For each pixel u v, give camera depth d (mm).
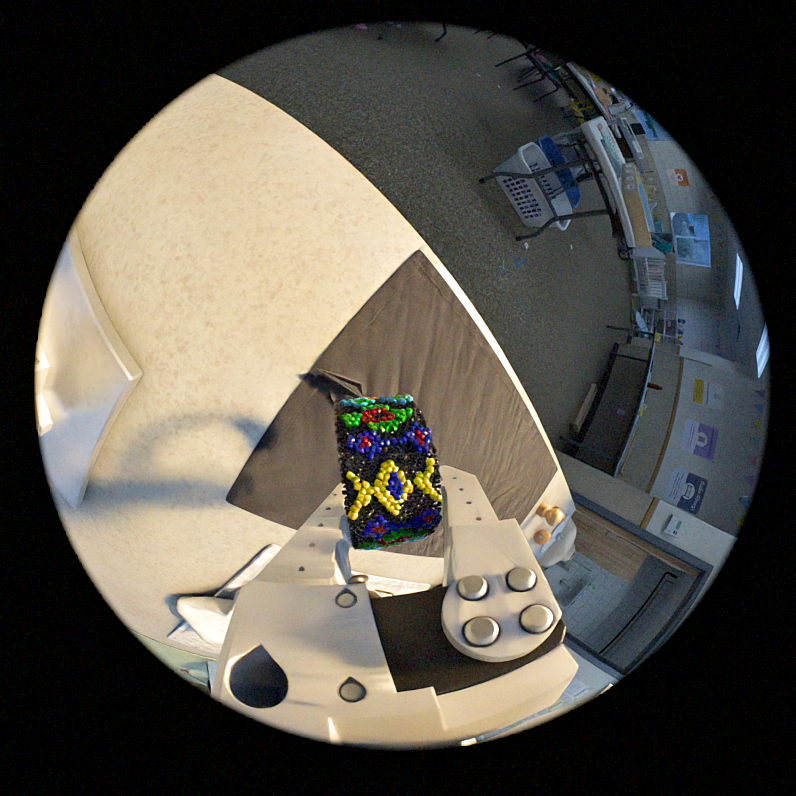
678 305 3257
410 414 84
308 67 317
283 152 89
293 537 58
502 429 253
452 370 194
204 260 91
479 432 233
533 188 881
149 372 87
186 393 104
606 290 2201
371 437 73
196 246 86
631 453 1870
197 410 109
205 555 122
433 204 885
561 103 1167
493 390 227
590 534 2628
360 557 203
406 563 243
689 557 430
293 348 132
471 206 979
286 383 135
